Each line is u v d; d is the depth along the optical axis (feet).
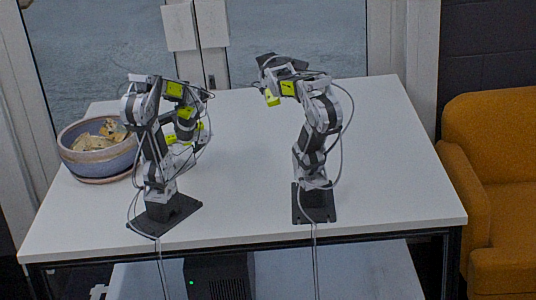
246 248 6.143
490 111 8.645
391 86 8.493
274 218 6.213
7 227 10.232
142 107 5.634
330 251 9.077
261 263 8.995
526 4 8.598
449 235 6.107
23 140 9.692
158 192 6.278
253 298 7.973
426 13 8.426
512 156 8.793
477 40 8.830
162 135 5.972
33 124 9.639
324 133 5.534
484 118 8.658
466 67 9.019
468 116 8.665
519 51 8.917
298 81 5.558
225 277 7.540
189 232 6.148
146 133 5.714
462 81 9.121
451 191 6.322
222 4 8.636
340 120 5.477
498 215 8.344
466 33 8.779
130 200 6.725
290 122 7.889
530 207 8.415
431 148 7.052
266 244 6.155
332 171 6.839
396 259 8.801
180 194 6.670
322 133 5.525
